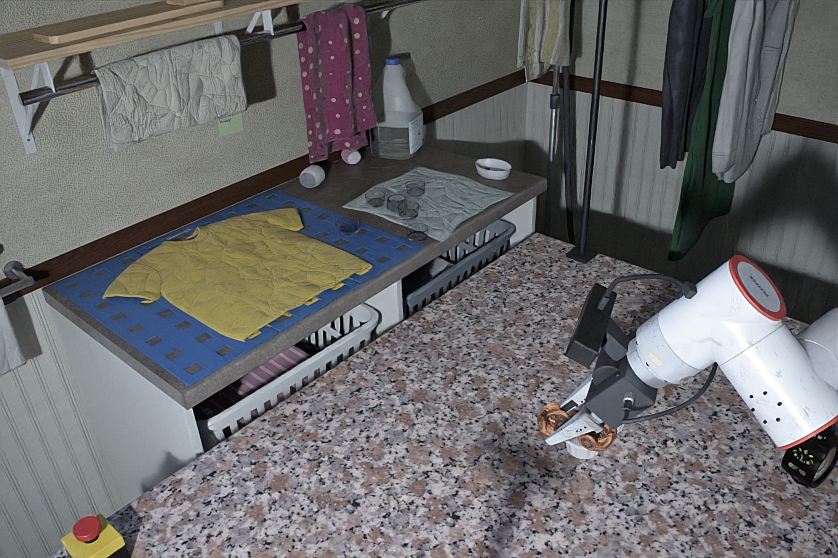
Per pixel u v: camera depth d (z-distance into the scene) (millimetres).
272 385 1548
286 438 1302
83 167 1631
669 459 1221
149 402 1452
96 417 1795
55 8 1469
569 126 2622
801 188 2390
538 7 2109
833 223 2366
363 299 1594
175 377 1332
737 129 2011
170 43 1697
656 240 2854
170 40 1694
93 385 1686
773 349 691
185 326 1477
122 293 1570
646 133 2688
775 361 688
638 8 2504
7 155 1492
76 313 1534
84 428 1855
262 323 1451
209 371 1340
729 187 2453
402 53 2323
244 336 1420
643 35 2534
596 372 823
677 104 2027
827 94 2213
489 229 2223
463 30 2521
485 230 2276
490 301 1669
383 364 1480
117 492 2004
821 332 735
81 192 1647
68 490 1875
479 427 1309
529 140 3061
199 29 1743
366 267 1636
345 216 1887
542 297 1676
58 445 1810
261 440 1299
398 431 1308
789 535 1073
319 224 1852
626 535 1090
